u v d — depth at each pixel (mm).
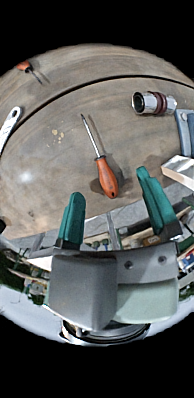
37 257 318
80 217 117
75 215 110
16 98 62
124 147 129
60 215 194
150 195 64
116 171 149
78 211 118
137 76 60
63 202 176
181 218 1074
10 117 76
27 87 56
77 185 159
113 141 124
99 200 177
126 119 106
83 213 124
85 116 103
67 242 87
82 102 90
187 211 1059
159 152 131
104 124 110
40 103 82
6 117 78
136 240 1209
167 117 96
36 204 176
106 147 129
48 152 127
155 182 67
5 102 58
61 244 80
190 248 579
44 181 151
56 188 160
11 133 102
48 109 90
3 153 113
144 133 116
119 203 183
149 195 65
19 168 134
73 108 95
